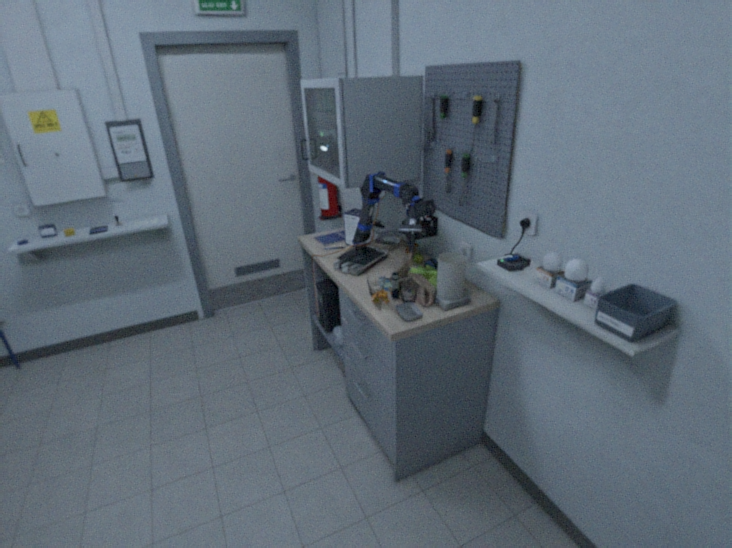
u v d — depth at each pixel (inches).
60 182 100.03
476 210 70.09
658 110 41.09
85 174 101.78
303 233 143.29
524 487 75.39
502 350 73.28
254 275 141.33
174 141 115.03
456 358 71.53
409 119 78.98
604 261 50.85
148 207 115.52
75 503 75.15
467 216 72.70
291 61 116.74
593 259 52.25
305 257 105.01
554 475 67.55
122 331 125.26
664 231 43.32
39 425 93.44
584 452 60.46
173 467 82.48
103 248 114.36
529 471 73.44
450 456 82.72
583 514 63.16
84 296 116.87
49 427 92.84
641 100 42.40
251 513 73.10
